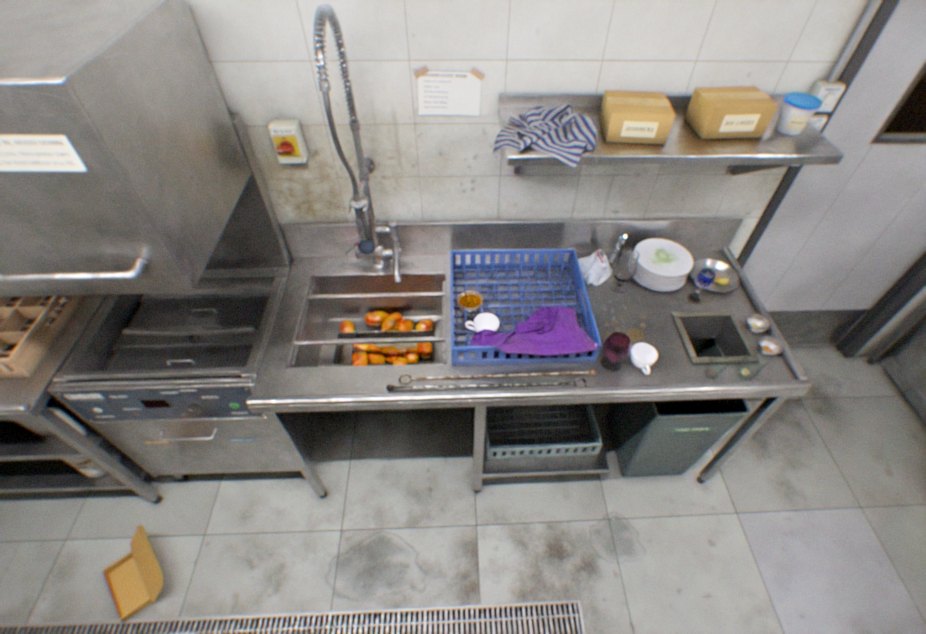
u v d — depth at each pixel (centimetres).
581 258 197.8
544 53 143.8
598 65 147.2
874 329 256.2
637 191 183.3
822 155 138.5
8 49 92.3
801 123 142.6
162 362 173.3
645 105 137.1
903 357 255.9
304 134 159.8
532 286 188.0
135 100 101.9
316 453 231.8
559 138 139.6
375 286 195.9
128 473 193.9
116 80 96.2
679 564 201.3
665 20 138.3
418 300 202.9
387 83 148.4
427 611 190.8
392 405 153.3
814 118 158.9
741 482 225.5
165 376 157.3
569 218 191.8
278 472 225.1
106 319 175.1
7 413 147.2
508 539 207.1
